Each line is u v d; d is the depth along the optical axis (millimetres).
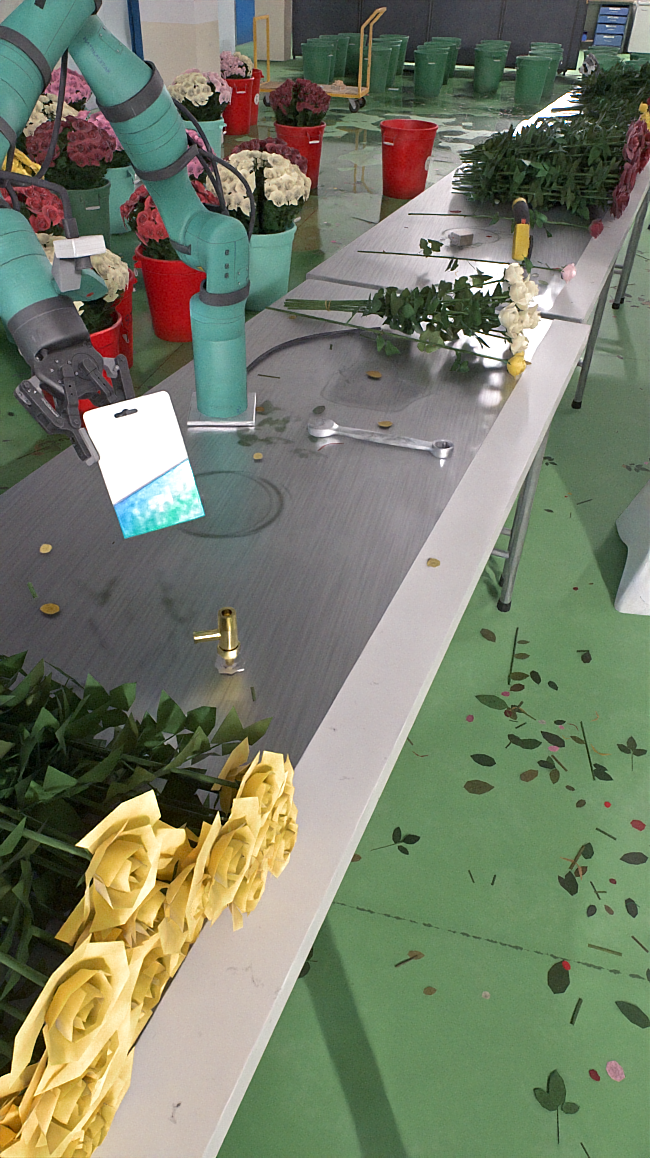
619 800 1842
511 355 1710
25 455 2984
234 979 663
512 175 2717
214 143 6527
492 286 2058
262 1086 1362
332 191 6336
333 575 1096
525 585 2459
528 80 10051
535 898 1646
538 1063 1402
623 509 2811
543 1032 1442
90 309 2897
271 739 867
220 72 7381
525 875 1686
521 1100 1356
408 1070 1387
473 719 2023
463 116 9368
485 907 1627
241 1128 1313
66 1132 477
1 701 657
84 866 590
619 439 3217
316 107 6062
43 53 880
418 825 1775
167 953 556
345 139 8056
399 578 1094
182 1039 626
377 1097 1353
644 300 4526
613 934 1590
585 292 2035
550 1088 1368
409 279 2084
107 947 457
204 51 6965
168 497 901
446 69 11347
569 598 2415
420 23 12836
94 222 4698
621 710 2062
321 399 1520
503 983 1509
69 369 858
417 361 1672
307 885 731
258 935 693
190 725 740
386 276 2098
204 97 6209
